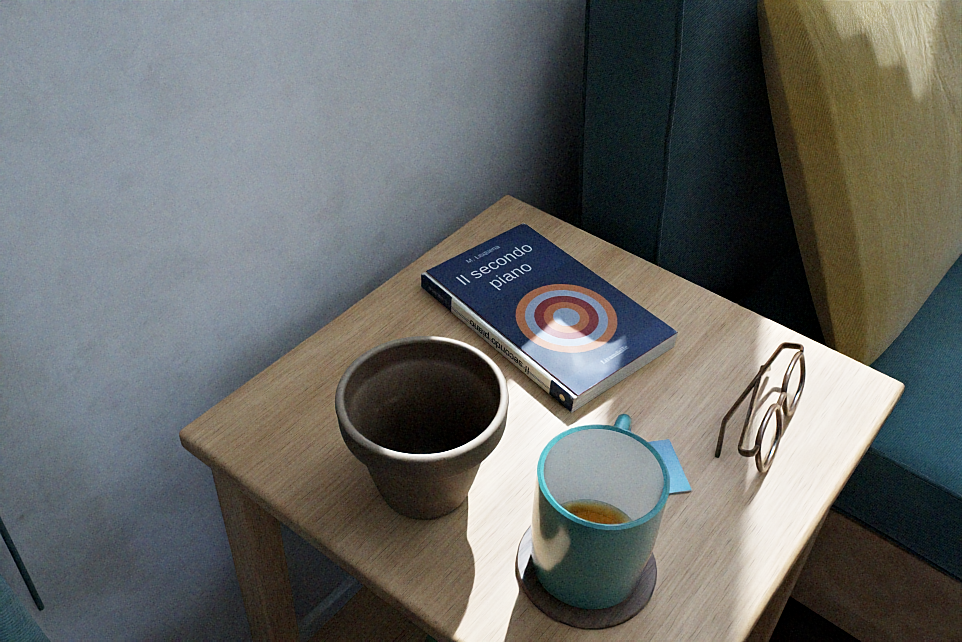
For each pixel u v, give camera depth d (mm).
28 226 620
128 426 777
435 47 862
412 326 831
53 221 633
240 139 729
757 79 970
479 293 840
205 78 677
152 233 704
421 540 670
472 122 963
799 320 1067
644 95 900
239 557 838
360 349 808
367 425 672
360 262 923
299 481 704
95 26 592
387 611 1002
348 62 783
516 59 973
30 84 577
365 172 866
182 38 646
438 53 870
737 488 714
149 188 683
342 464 717
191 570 938
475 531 677
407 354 680
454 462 605
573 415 762
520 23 949
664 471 595
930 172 966
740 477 722
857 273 943
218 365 829
